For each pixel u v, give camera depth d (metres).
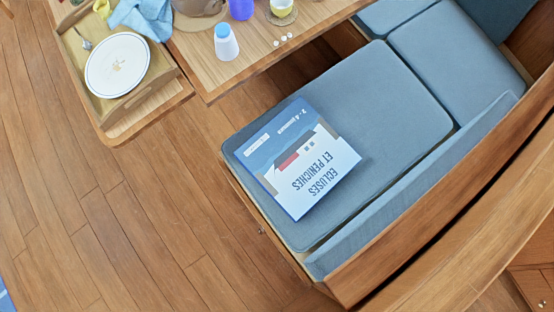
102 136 0.909
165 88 0.953
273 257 1.550
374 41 1.348
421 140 1.238
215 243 1.555
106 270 1.487
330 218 1.152
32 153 1.623
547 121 0.782
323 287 0.928
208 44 0.995
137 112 0.931
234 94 1.757
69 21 0.974
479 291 0.489
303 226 1.141
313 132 1.163
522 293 1.424
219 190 1.623
